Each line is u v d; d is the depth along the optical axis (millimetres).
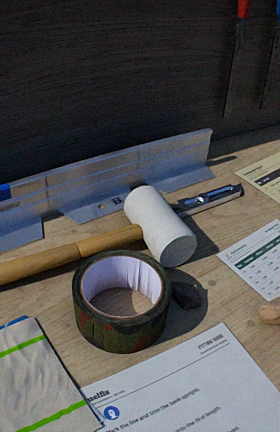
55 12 438
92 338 391
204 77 666
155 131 681
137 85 595
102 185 596
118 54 538
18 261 450
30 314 425
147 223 496
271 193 654
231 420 336
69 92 532
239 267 507
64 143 583
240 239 554
